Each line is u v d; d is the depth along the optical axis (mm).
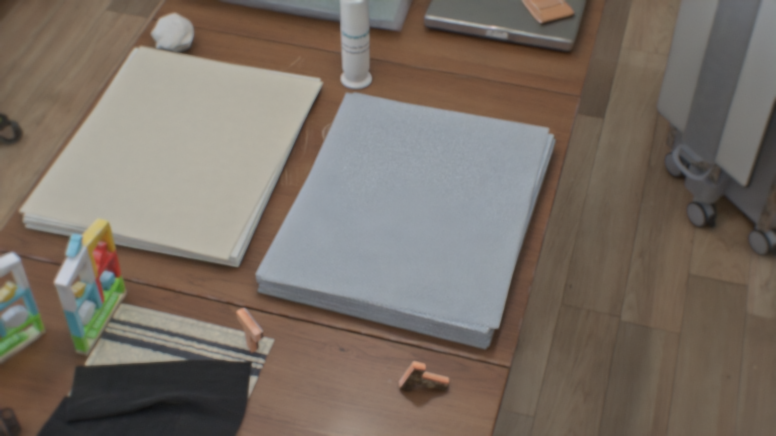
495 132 2139
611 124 3350
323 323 1884
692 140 2861
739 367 2742
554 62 2360
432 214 1990
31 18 3704
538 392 2690
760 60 2559
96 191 2056
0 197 3136
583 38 2417
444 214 1990
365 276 1891
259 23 2451
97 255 1802
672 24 3687
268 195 2062
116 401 1759
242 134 2162
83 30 3660
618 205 3119
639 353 2770
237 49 2388
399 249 1933
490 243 1943
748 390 2695
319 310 1902
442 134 2134
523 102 2271
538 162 2082
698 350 2777
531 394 2686
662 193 3151
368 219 1982
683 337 2805
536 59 2367
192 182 2072
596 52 3585
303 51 2384
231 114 2202
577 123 3352
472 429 1741
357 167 2072
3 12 3727
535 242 2009
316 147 2179
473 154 2097
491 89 2299
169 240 1973
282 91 2250
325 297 1887
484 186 2039
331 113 2247
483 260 1916
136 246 1991
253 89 2254
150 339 1856
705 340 2798
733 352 2773
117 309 1903
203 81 2271
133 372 1810
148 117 2196
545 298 2889
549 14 2386
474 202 2011
